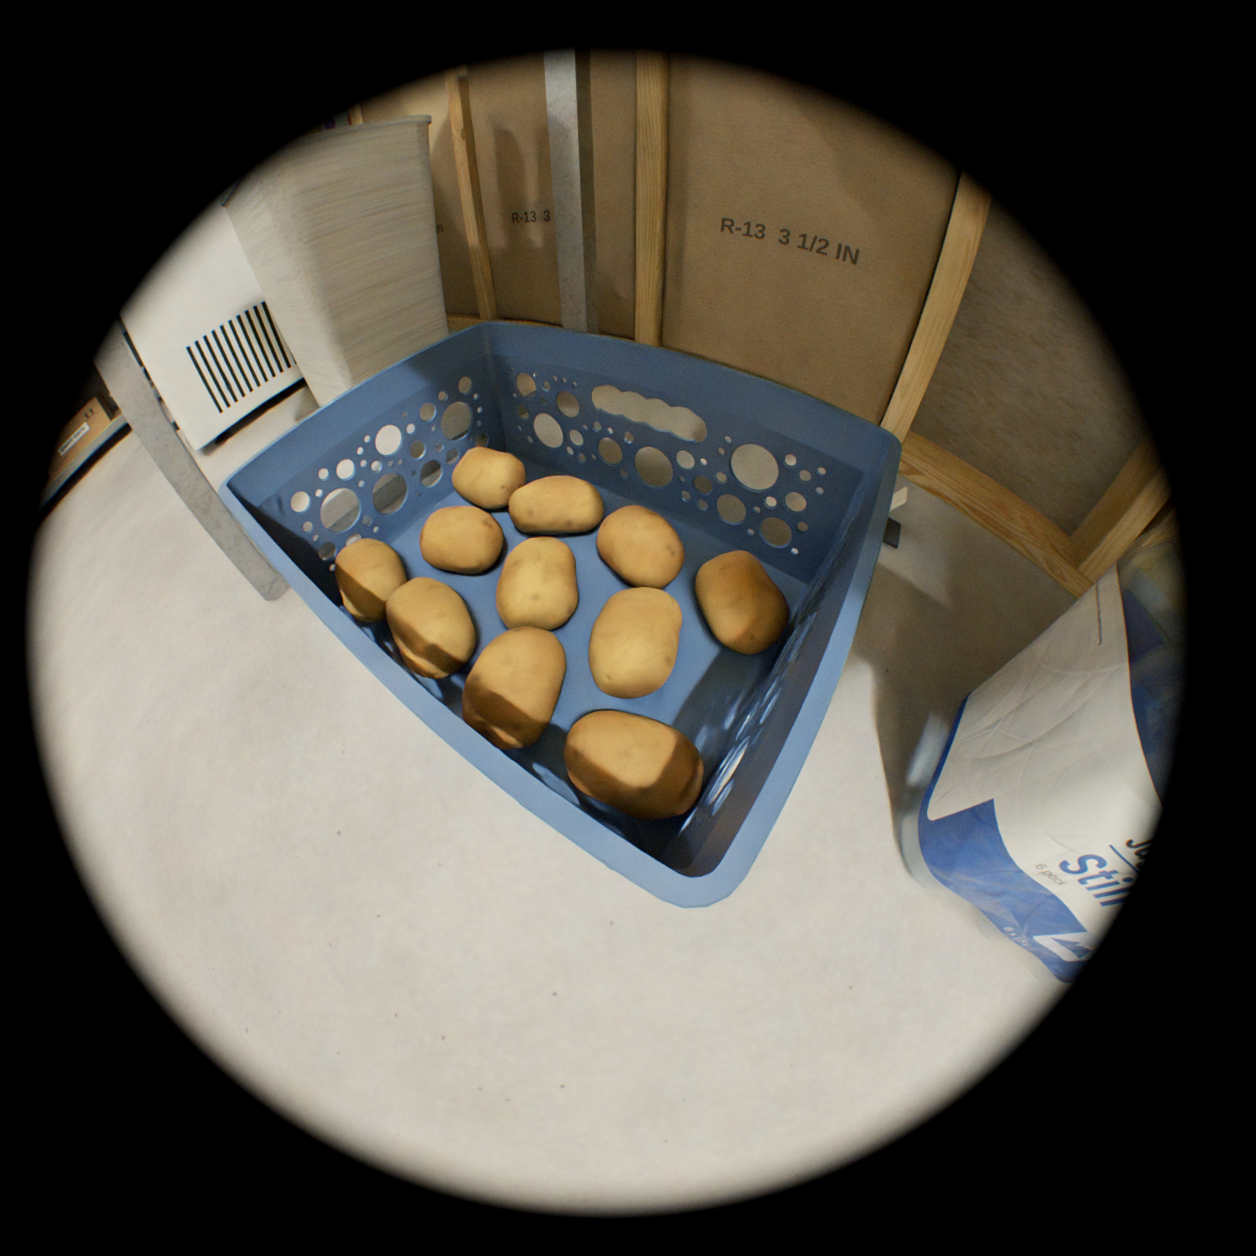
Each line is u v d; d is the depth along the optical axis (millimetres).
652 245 453
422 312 513
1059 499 374
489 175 464
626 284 538
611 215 449
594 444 411
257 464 253
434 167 479
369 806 276
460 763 297
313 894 235
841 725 305
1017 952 169
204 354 482
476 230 567
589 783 244
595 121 324
